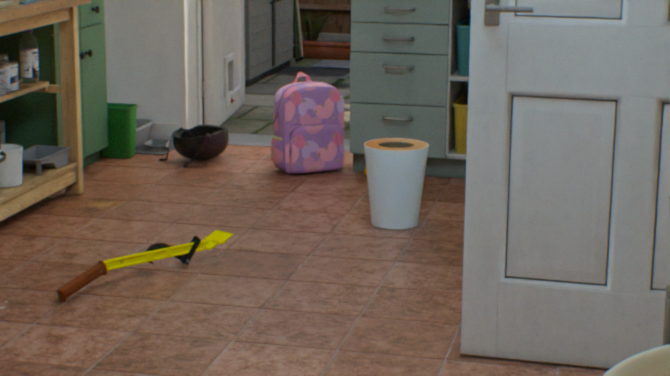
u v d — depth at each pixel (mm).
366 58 6230
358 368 3855
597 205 3760
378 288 4615
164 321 4248
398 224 5373
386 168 5304
